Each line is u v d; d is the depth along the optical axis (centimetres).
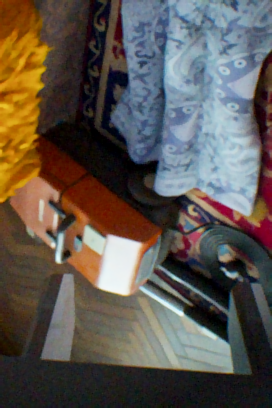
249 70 108.0
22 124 133.0
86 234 141.7
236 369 18.7
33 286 243.8
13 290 261.8
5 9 107.8
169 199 140.8
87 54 148.0
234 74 108.9
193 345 179.2
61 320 18.3
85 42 146.3
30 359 14.9
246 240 138.7
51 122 148.3
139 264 142.6
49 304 19.2
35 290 244.3
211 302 160.9
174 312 177.7
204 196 142.5
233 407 13.3
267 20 103.6
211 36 113.9
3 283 266.3
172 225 143.2
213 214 143.3
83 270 154.2
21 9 108.8
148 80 125.9
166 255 154.7
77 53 139.1
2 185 142.0
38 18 112.5
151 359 202.0
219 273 151.6
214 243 147.2
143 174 145.0
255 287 19.8
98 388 13.9
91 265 149.8
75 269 209.9
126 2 119.3
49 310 18.9
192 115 123.6
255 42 105.1
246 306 18.8
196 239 152.5
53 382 14.2
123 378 14.2
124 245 138.0
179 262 162.6
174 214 143.0
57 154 151.6
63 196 143.6
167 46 114.5
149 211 140.9
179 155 128.7
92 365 14.6
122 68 141.3
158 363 199.8
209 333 160.6
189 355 183.3
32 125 135.1
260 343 16.9
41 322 18.3
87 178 146.9
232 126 116.2
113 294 199.0
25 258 236.1
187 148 129.1
